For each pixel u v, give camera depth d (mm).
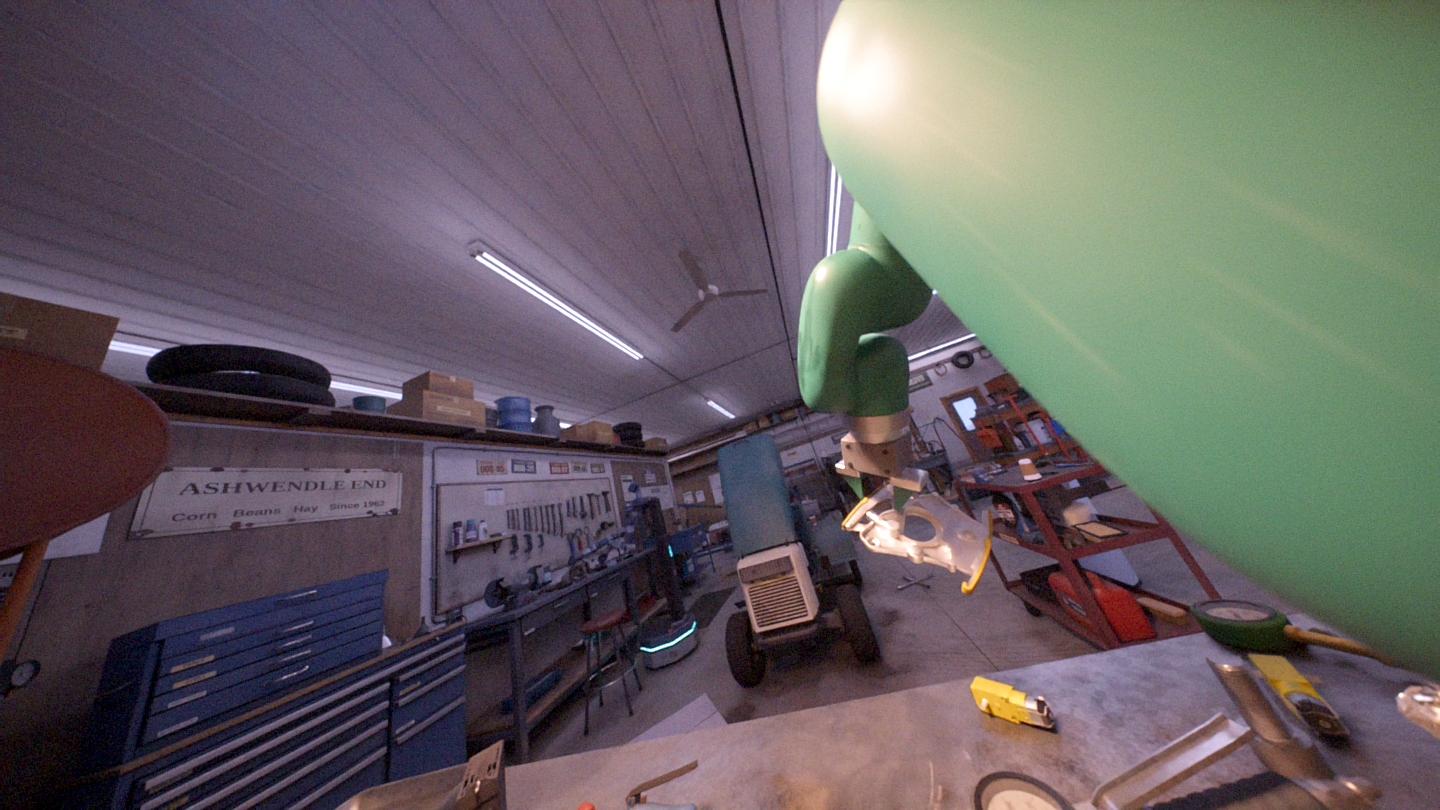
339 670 1527
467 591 2473
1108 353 68
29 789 1071
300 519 1816
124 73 1316
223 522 1584
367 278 2426
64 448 537
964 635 1849
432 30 1446
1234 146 51
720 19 1651
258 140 1601
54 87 1293
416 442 2498
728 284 3803
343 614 1588
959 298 103
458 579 2425
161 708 1124
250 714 1237
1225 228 52
